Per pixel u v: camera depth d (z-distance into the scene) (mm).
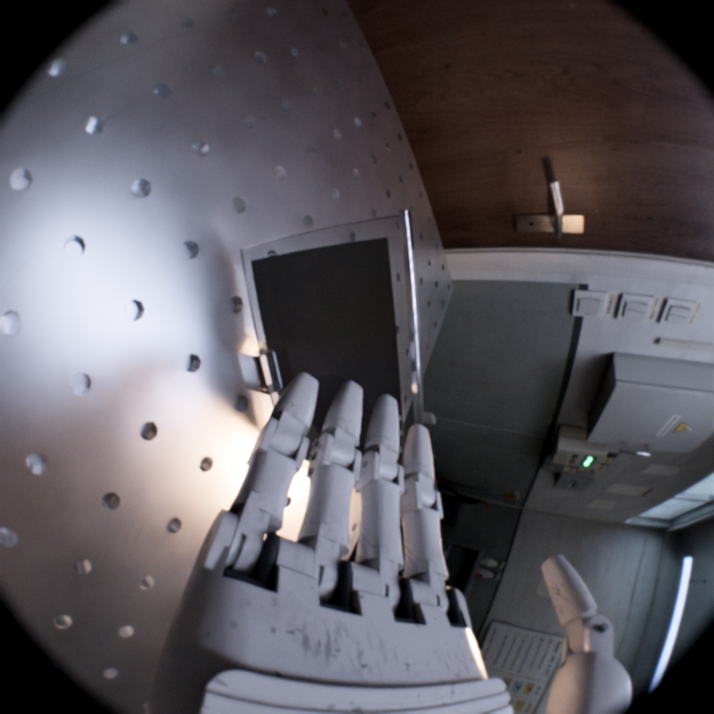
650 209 370
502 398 1127
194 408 178
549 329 747
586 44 216
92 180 101
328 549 65
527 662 1521
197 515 179
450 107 420
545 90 318
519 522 2448
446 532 2686
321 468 88
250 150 184
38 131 65
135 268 135
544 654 1507
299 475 270
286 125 206
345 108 263
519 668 1510
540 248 577
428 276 489
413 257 125
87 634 89
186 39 110
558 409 1018
